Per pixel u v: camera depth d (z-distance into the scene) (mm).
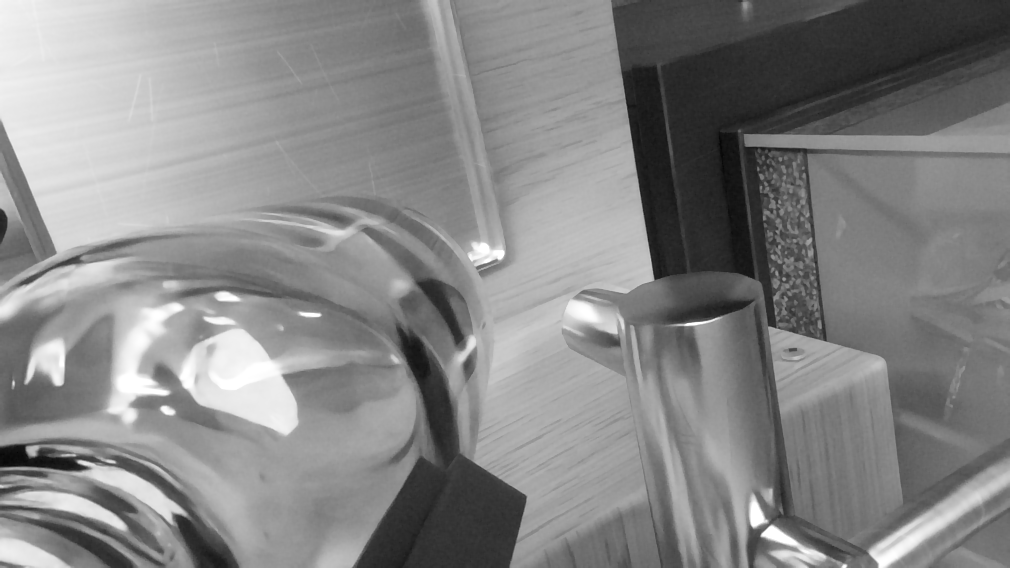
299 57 286
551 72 339
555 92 341
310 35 287
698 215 444
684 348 122
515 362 299
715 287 131
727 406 124
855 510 254
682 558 135
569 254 356
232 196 281
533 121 337
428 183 316
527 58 332
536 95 337
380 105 302
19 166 252
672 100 424
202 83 272
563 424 250
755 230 446
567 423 250
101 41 257
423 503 51
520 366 295
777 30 452
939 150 351
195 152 274
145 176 268
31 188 254
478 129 312
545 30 334
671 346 122
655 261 472
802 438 238
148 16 263
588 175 355
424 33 307
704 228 447
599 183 358
